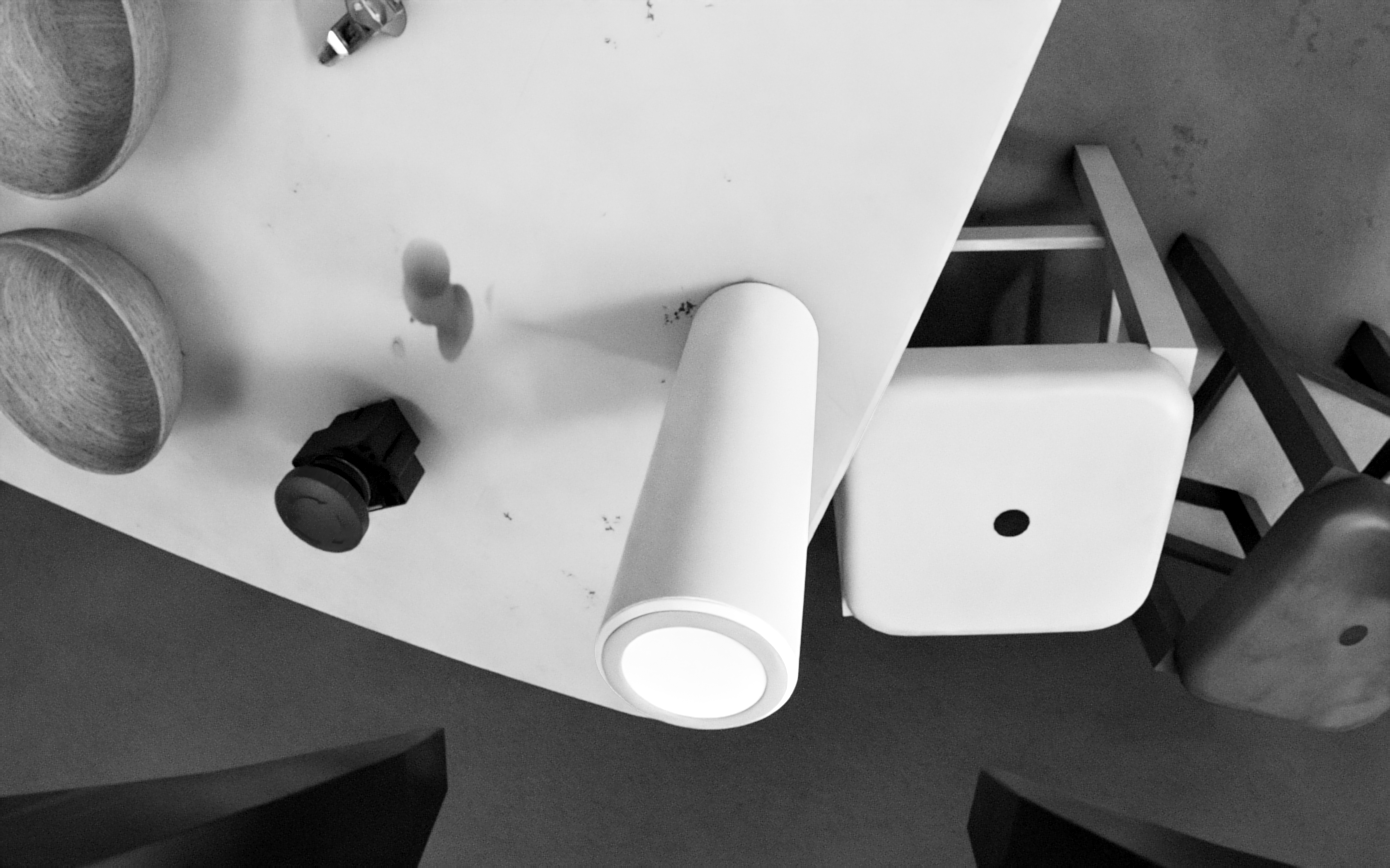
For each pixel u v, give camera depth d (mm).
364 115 300
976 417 647
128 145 261
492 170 306
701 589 192
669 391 349
